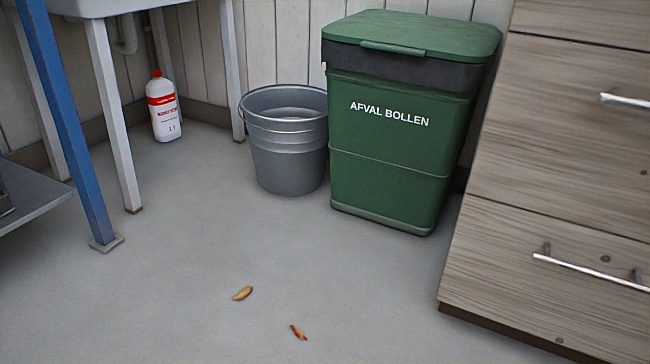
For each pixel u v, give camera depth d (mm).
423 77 853
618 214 572
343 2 1182
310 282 950
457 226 700
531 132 572
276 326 842
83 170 889
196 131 1588
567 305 678
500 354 808
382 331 844
